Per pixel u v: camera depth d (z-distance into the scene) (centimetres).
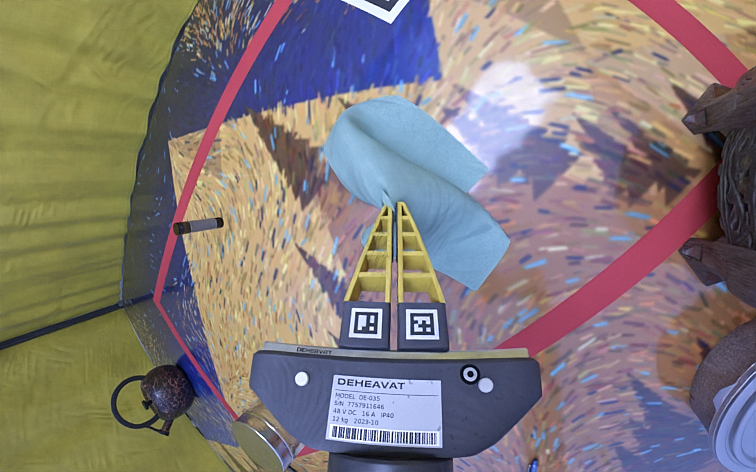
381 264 14.7
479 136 23.5
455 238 24.7
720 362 14.4
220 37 35.7
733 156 10.8
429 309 11.5
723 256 12.4
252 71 33.7
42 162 35.4
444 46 22.9
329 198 31.8
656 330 18.8
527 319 24.5
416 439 7.6
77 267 58.4
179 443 67.6
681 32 13.3
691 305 16.9
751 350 12.0
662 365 18.7
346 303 12.0
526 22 19.2
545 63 19.5
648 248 18.4
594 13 16.4
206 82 38.6
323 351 10.9
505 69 21.1
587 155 19.7
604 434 22.0
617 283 20.1
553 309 23.2
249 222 38.8
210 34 36.6
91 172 46.3
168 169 48.0
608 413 21.6
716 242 13.5
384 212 16.5
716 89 12.5
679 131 15.5
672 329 18.0
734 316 14.8
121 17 30.6
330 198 31.7
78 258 57.0
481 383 8.5
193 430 74.0
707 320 16.2
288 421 8.3
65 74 29.2
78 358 62.0
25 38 20.6
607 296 20.7
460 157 24.5
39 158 34.5
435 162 25.7
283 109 32.4
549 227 22.3
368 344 10.6
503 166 23.1
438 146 25.2
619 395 21.0
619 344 20.6
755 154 9.0
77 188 45.1
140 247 62.3
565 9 17.4
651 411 19.4
